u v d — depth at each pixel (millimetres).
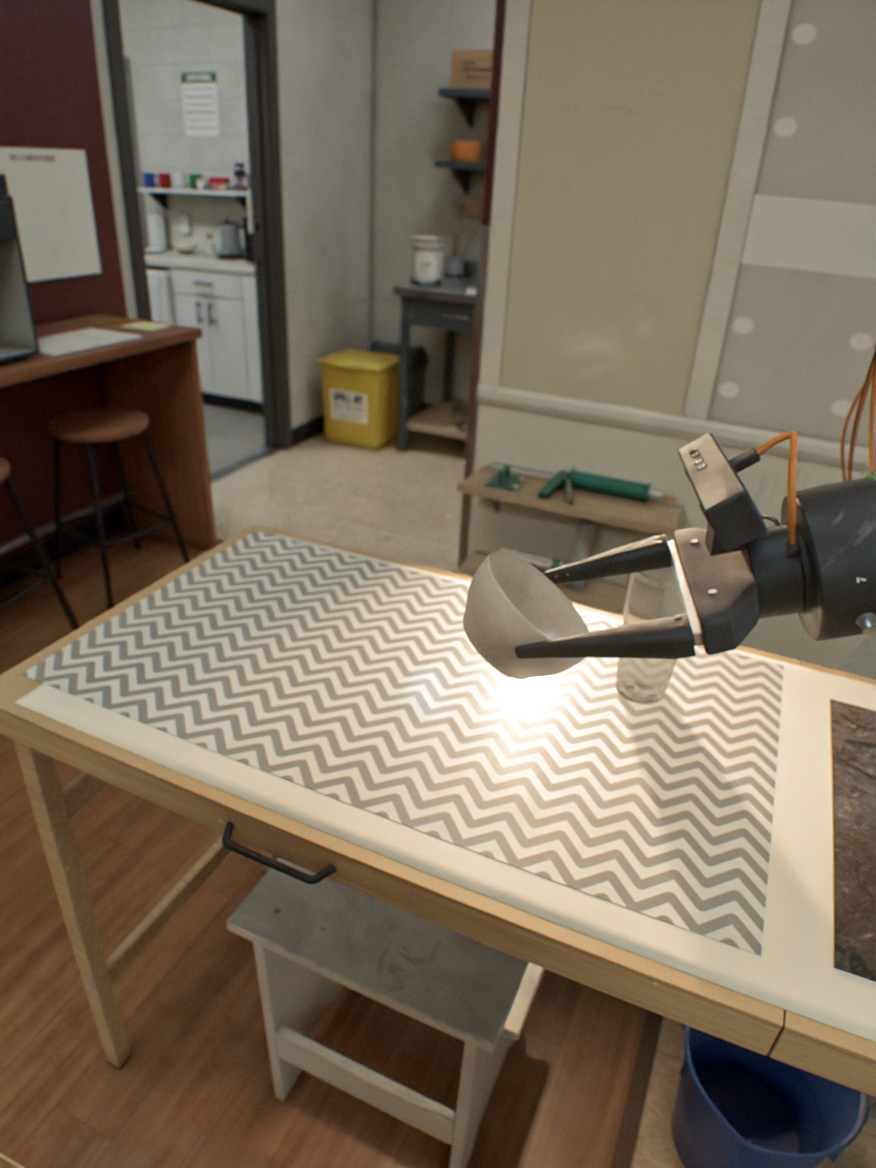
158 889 1632
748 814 747
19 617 2569
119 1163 1156
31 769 913
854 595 437
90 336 2427
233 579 1121
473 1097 1031
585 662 974
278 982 1121
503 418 2294
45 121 2419
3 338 2173
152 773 758
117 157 2721
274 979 1105
